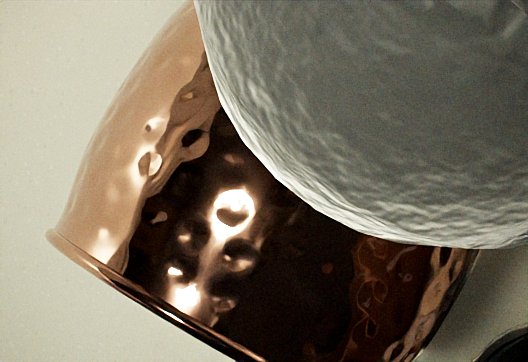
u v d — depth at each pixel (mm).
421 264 167
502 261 350
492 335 366
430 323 178
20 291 226
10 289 224
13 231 219
